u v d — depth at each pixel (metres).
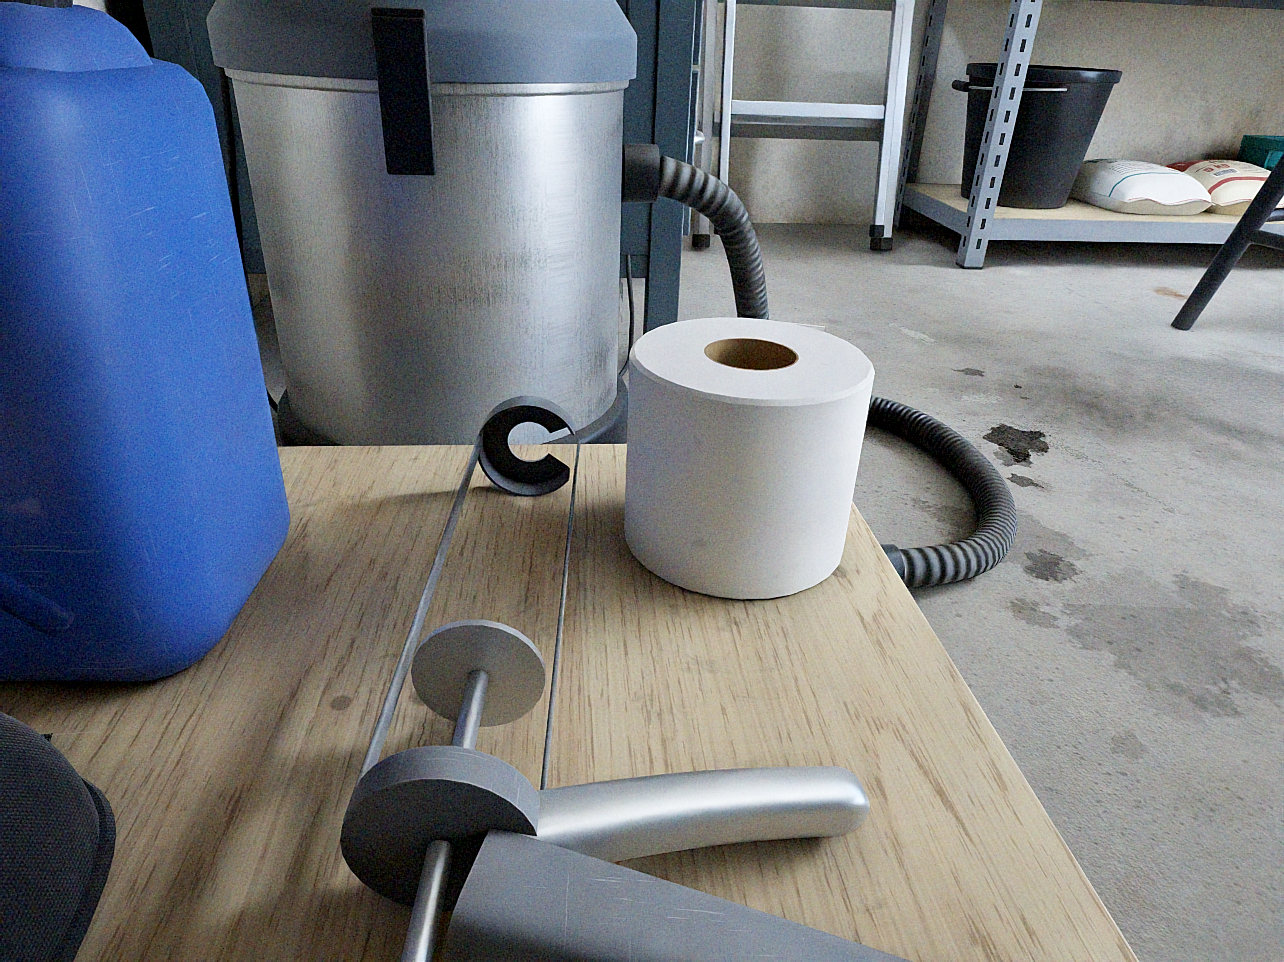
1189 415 1.030
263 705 0.310
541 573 0.391
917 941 0.238
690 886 0.251
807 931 0.213
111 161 0.248
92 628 0.293
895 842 0.267
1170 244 1.927
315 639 0.343
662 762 0.293
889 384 1.084
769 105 1.593
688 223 1.052
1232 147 1.994
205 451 0.309
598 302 0.690
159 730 0.297
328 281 0.609
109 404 0.263
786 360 0.390
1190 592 0.694
